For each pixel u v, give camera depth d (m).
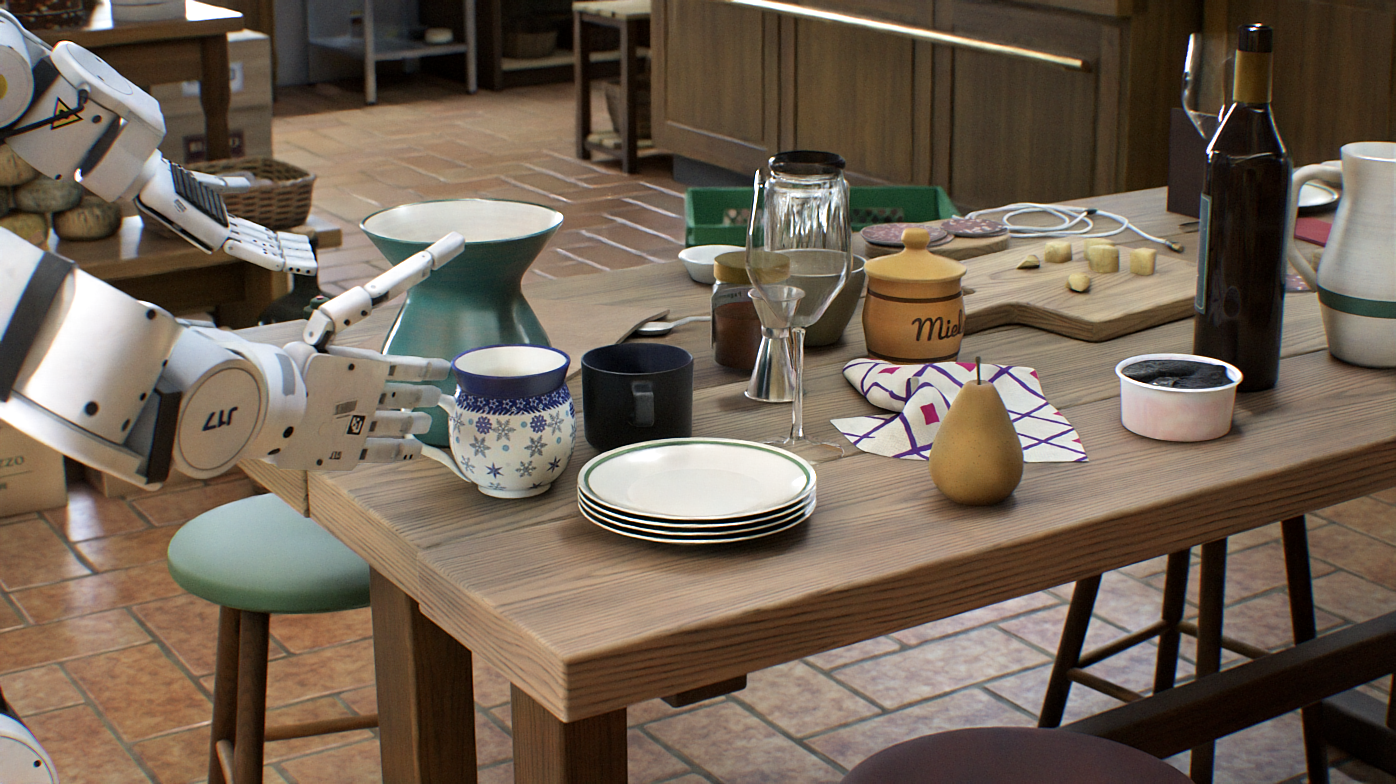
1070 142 4.758
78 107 1.698
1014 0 4.785
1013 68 4.881
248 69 5.508
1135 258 2.044
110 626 3.189
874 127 5.372
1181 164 2.387
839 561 1.402
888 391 1.705
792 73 5.636
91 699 2.947
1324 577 3.352
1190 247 2.249
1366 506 3.660
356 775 2.734
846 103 5.456
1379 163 1.763
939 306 1.784
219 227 1.829
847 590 1.366
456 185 6.298
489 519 1.479
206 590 2.179
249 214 3.770
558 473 1.520
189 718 2.889
